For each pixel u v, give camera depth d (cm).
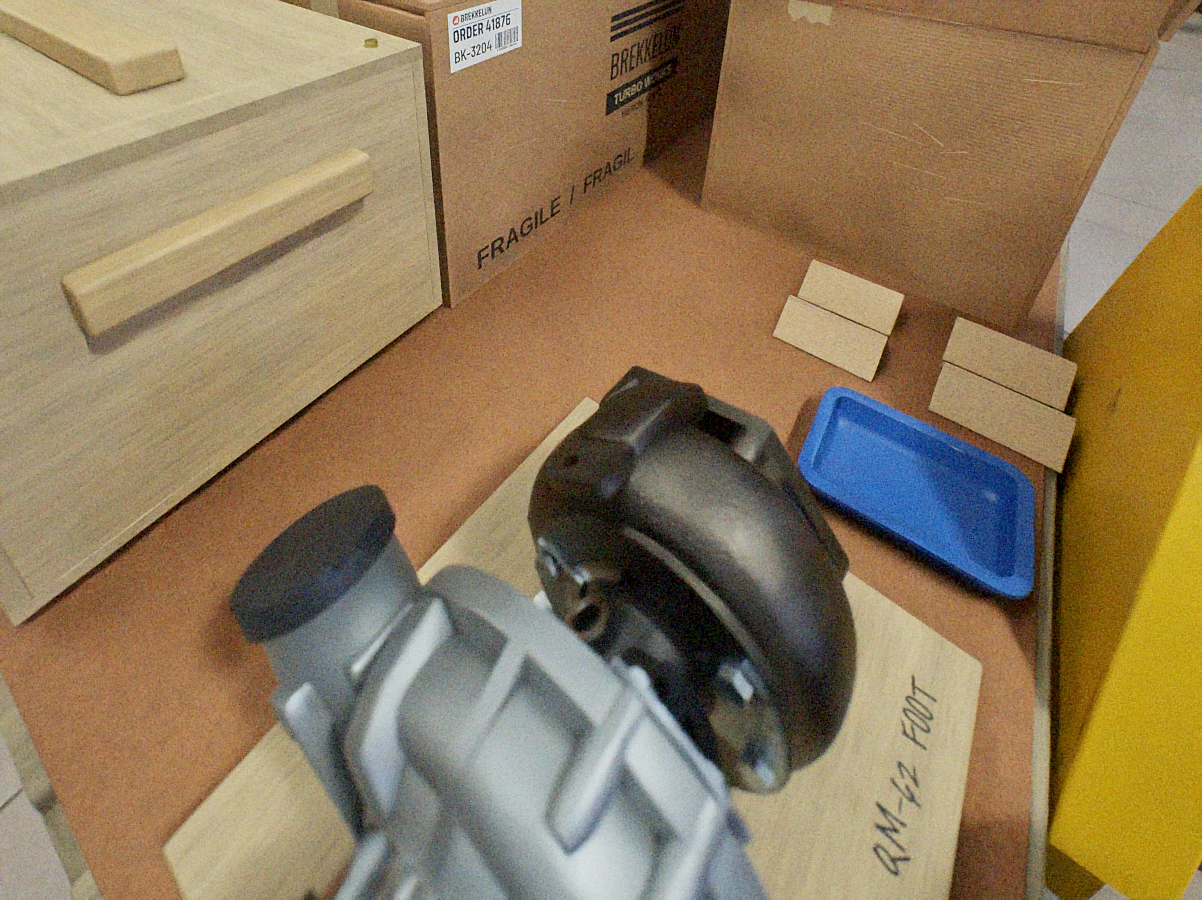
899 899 30.7
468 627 24.8
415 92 54.1
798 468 50.8
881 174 71.5
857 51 68.3
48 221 34.5
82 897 33.1
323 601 26.0
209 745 37.5
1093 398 56.8
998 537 48.6
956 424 58.2
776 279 75.6
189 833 31.9
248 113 42.1
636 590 29.5
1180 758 36.4
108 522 42.7
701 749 26.2
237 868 30.9
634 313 69.9
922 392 61.3
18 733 38.5
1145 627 37.4
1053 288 75.7
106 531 42.8
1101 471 49.1
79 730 38.2
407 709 23.0
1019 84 60.5
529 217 76.8
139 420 42.3
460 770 20.6
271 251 46.8
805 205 78.5
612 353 64.6
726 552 26.8
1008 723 39.6
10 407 35.9
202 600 43.9
